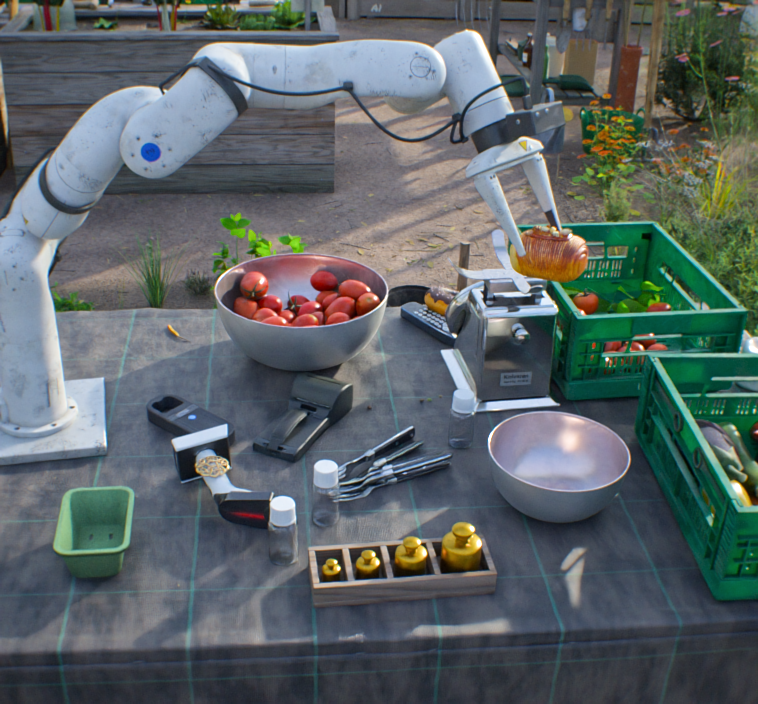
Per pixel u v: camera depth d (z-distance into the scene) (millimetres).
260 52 1376
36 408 1585
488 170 1418
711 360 1611
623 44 5586
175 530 1440
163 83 1352
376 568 1333
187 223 4430
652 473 1596
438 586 1329
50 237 1465
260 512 1430
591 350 1727
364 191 4833
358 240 4330
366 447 1632
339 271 1966
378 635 1276
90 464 1568
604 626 1302
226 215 4524
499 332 1682
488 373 1714
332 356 1765
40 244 1504
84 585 1335
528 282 1684
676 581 1380
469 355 1766
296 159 4705
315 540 1431
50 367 1572
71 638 1251
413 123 5800
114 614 1291
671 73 5814
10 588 1325
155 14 4805
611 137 5297
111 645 1243
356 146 5411
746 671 1367
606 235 2055
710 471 1376
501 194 1413
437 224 4511
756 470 1457
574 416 1567
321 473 1417
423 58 1348
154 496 1504
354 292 1854
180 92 1315
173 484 1531
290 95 1299
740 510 1268
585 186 4853
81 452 1575
